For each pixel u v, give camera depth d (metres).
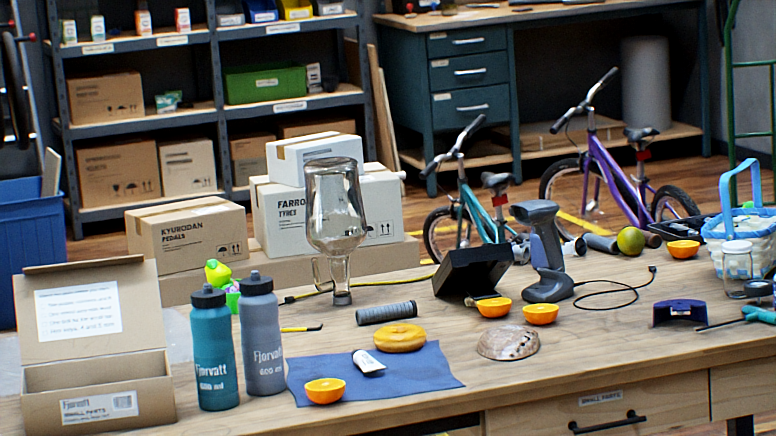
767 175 8.778
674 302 3.334
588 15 8.967
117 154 8.566
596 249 3.971
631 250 3.864
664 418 3.219
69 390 2.940
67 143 8.420
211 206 5.193
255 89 8.739
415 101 8.885
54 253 6.978
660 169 9.136
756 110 8.981
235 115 8.671
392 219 5.220
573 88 9.762
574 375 3.093
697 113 9.597
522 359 3.191
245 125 9.173
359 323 3.489
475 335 3.366
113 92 8.508
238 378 3.210
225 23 8.613
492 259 3.514
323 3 8.991
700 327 3.304
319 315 3.596
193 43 8.536
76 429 2.956
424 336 3.299
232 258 5.153
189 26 8.557
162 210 5.190
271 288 3.075
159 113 8.622
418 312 3.561
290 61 9.084
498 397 3.051
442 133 9.550
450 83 8.768
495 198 6.397
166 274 5.063
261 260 5.151
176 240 5.059
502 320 3.455
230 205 5.187
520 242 6.269
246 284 3.058
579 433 3.121
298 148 5.143
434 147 9.447
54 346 3.108
